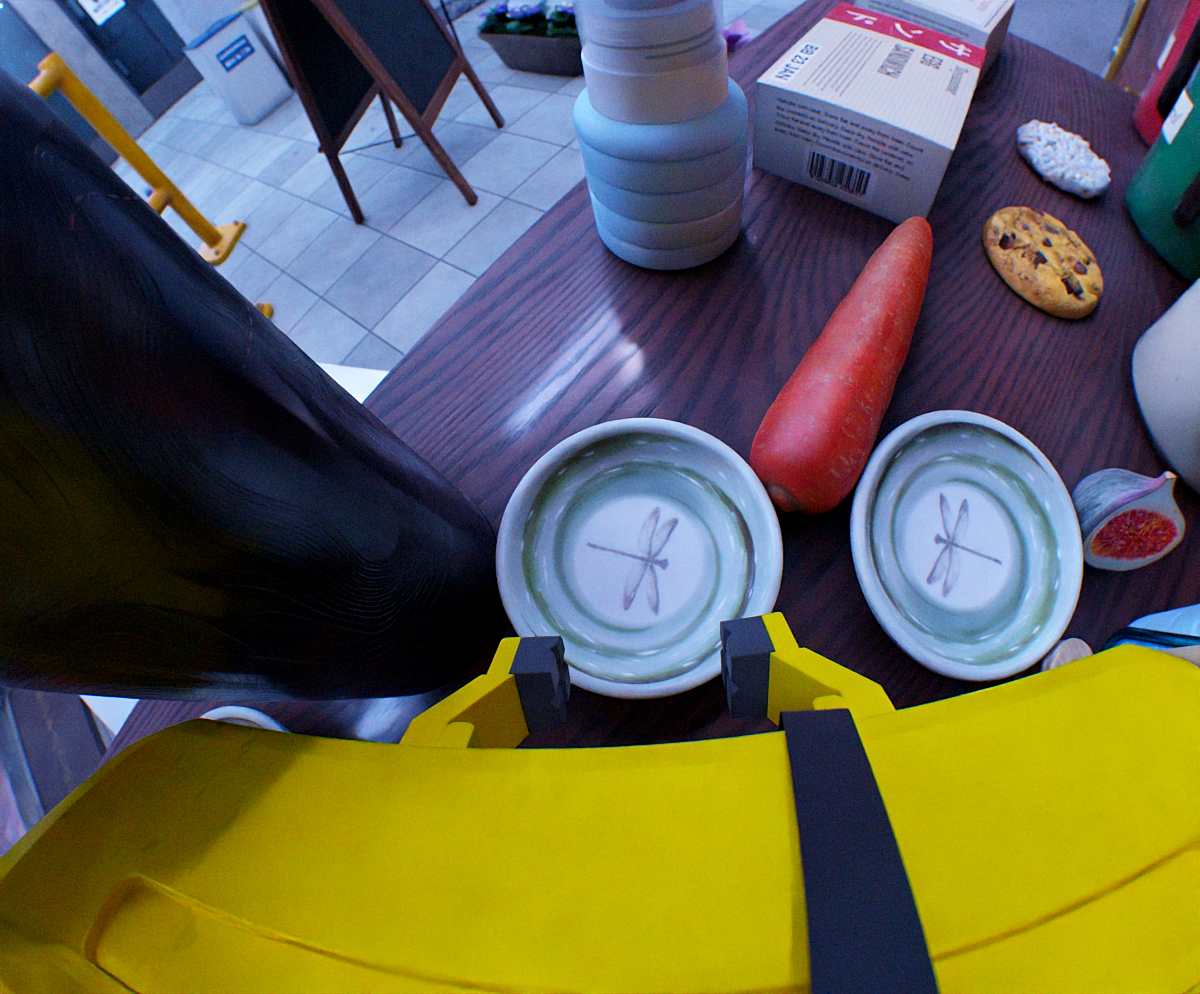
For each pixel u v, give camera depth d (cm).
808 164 21.8
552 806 6.0
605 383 21.5
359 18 97.0
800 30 29.5
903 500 15.8
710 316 21.5
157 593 5.9
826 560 16.7
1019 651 12.0
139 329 5.2
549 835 5.5
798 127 20.3
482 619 17.1
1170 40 11.7
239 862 5.2
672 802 5.7
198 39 188.5
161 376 5.5
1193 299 10.3
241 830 5.8
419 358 24.5
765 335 20.5
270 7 85.1
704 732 15.7
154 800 6.2
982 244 19.3
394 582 11.5
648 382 21.0
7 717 127.1
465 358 23.8
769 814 5.1
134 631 5.8
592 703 17.0
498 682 10.3
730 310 21.3
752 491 16.1
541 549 18.3
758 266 21.9
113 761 6.9
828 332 16.5
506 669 10.8
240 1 204.6
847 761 5.2
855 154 19.3
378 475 11.1
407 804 6.3
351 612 10.2
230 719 17.7
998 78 23.5
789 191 23.2
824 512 15.7
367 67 103.0
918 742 5.3
